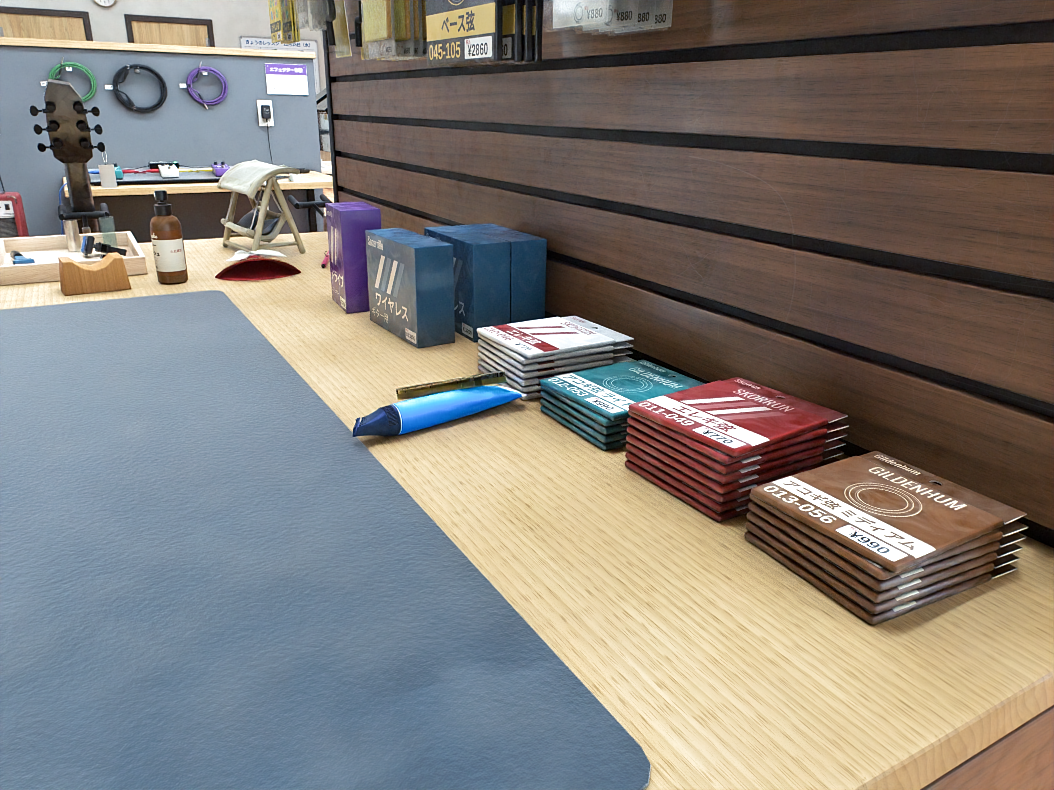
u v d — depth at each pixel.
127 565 0.480
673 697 0.384
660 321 0.819
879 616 0.439
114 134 3.561
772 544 0.501
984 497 0.504
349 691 0.380
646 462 0.607
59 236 1.466
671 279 0.793
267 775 0.332
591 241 0.906
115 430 0.675
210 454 0.632
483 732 0.357
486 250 0.921
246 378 0.807
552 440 0.677
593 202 0.911
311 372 0.838
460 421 0.715
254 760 0.339
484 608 0.444
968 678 0.400
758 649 0.419
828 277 0.625
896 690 0.391
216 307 1.083
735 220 0.703
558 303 0.992
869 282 0.593
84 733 0.352
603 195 0.871
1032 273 0.490
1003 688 0.394
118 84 3.510
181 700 0.373
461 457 0.642
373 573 0.476
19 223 3.185
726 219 0.712
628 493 0.586
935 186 0.536
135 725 0.357
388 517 0.541
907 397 0.580
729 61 0.679
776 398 0.628
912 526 0.462
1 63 3.281
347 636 0.419
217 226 3.900
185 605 0.443
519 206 1.039
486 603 0.449
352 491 0.576
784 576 0.485
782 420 0.577
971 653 0.419
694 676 0.398
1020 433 0.512
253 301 1.131
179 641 0.413
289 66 3.834
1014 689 0.394
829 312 0.629
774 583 0.478
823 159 0.611
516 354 0.766
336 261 1.088
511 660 0.403
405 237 0.952
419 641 0.416
